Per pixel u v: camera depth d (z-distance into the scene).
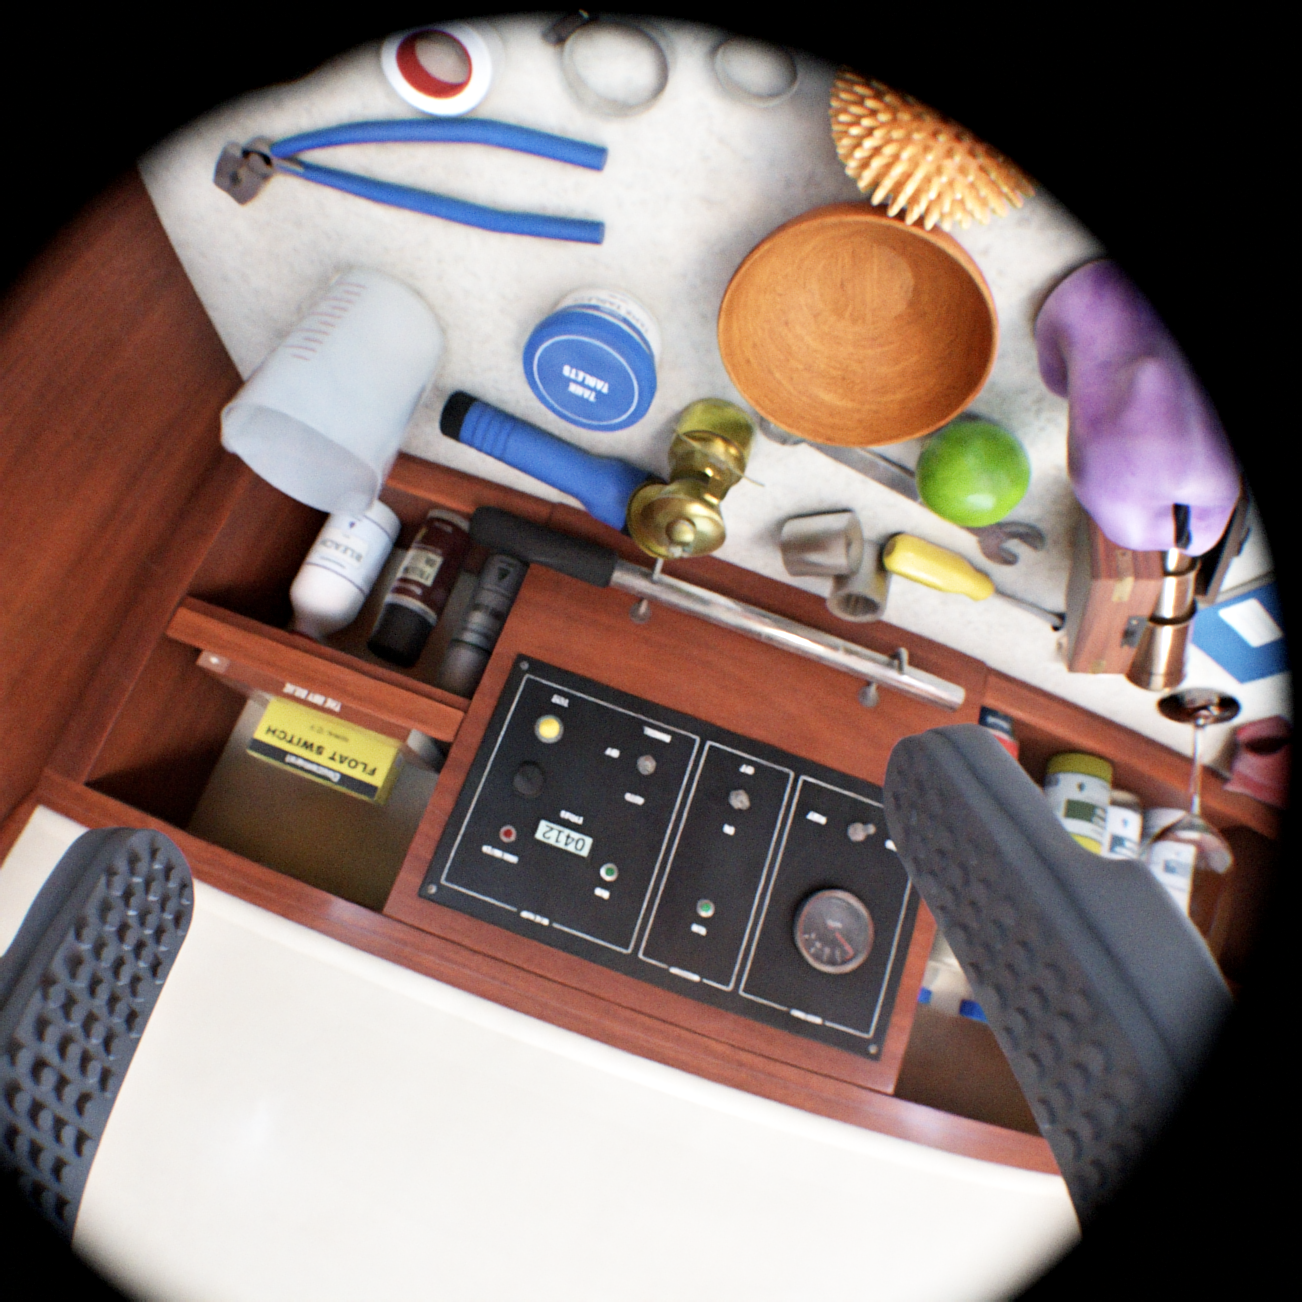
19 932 0.069
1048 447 0.311
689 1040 0.435
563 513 0.532
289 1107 0.390
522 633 0.503
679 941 0.448
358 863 0.623
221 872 0.445
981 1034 0.612
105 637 0.476
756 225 0.265
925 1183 0.412
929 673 0.514
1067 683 0.502
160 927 0.085
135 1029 0.076
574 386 0.349
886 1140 0.421
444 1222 0.373
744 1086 0.428
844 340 0.293
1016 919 0.060
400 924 0.443
